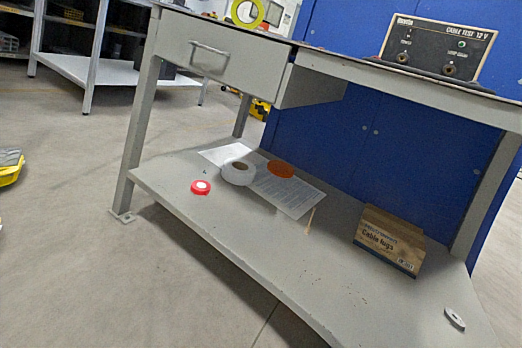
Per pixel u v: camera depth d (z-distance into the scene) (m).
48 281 0.853
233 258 0.829
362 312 0.764
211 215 0.963
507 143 1.075
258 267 0.804
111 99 2.379
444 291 0.953
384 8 1.390
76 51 2.937
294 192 1.281
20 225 1.001
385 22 1.389
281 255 0.876
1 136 1.463
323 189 1.396
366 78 0.627
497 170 1.091
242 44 0.793
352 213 1.253
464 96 0.538
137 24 3.273
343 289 0.816
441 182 1.282
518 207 2.749
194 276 0.964
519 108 0.501
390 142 1.387
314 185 1.409
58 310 0.798
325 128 1.552
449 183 1.267
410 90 0.584
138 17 3.261
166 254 1.018
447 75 0.931
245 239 0.898
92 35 2.938
